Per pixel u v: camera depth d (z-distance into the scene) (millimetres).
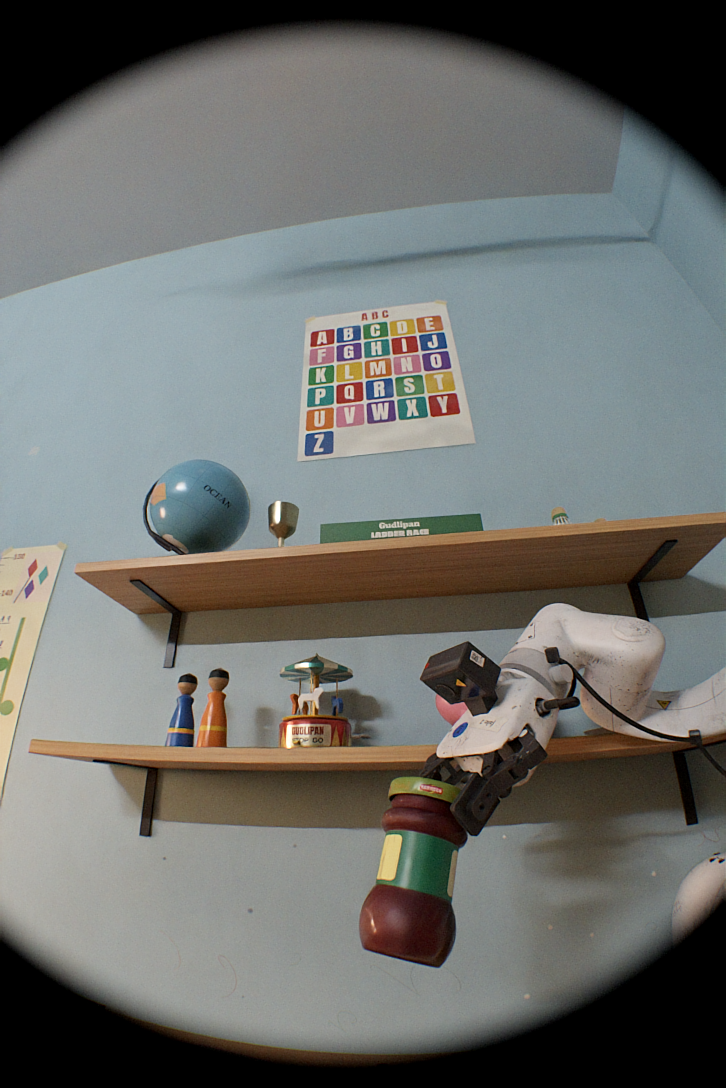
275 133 1403
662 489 899
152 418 1252
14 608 1009
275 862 689
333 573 772
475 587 825
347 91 1288
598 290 1239
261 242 1666
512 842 652
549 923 588
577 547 693
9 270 1771
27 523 1138
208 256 1681
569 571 768
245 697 830
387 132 1403
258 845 705
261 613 908
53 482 1195
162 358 1386
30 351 1574
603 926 571
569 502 920
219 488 854
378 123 1378
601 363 1095
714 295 1094
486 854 650
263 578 789
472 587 825
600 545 688
